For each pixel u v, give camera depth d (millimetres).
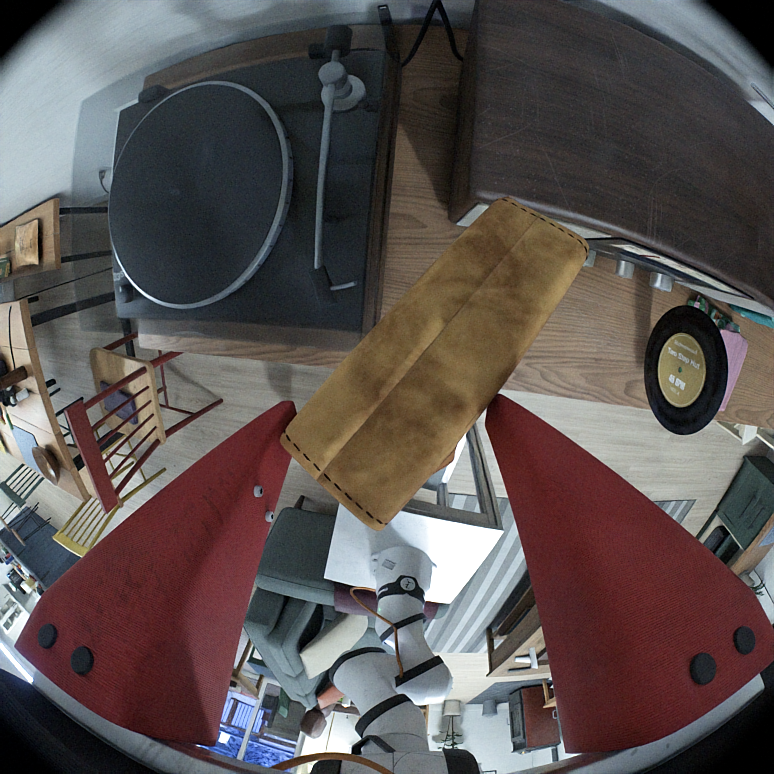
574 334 399
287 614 1149
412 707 374
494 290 84
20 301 599
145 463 1843
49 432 811
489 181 181
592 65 124
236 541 55
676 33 104
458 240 91
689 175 143
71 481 912
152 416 1037
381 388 81
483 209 213
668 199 158
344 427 79
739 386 376
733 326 332
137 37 182
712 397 248
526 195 181
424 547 766
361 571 842
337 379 82
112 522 2357
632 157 152
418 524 731
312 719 1987
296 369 1402
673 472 1392
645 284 351
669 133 133
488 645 2048
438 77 280
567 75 134
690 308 280
